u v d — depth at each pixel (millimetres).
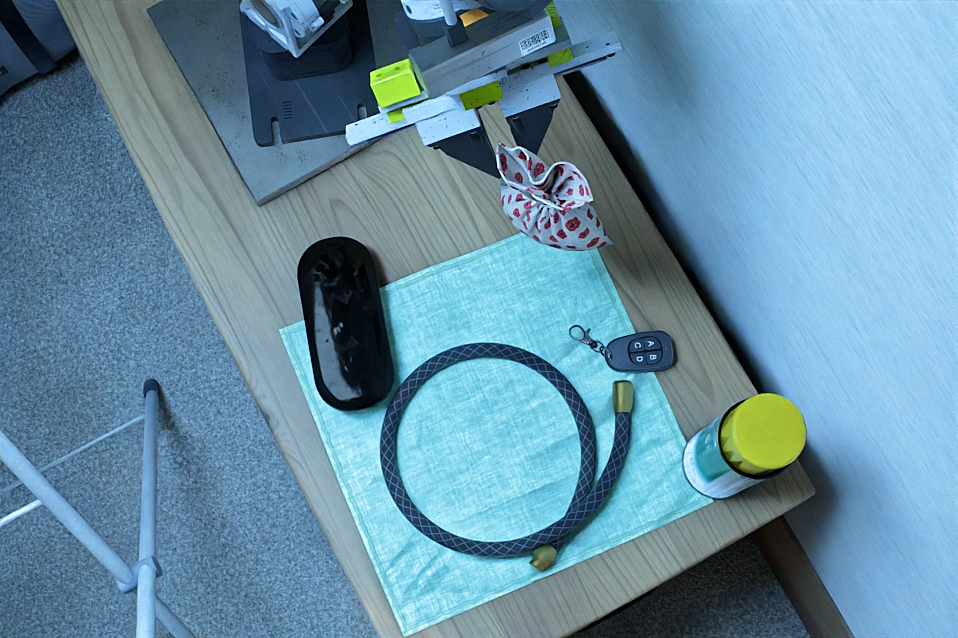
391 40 1206
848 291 956
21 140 1734
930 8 651
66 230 1703
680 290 1162
